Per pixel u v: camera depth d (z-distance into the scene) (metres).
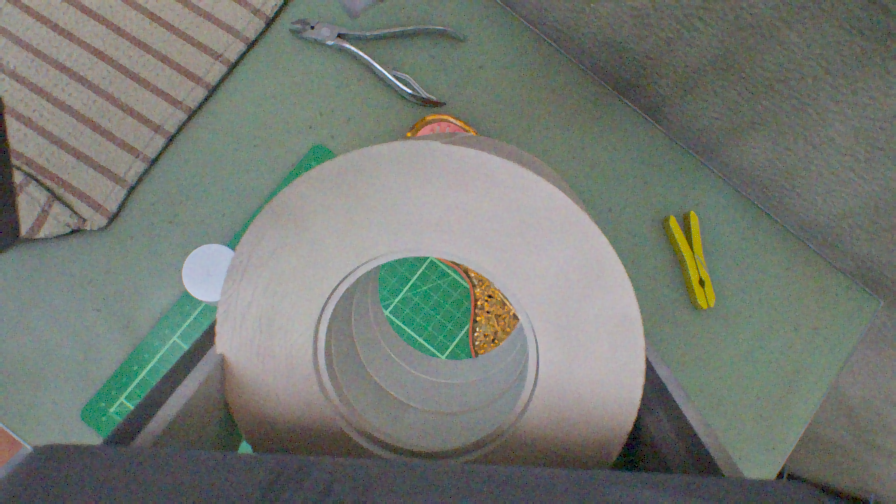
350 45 0.451
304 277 0.111
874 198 0.405
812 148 0.404
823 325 0.464
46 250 0.418
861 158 0.383
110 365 0.411
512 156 0.117
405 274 0.436
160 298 0.420
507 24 0.474
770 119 0.408
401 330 0.430
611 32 0.441
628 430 0.111
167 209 0.429
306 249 0.110
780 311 0.462
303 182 0.108
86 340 0.412
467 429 0.123
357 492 0.068
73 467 0.069
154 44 0.440
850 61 0.331
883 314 0.510
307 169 0.440
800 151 0.414
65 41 0.434
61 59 0.432
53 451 0.071
